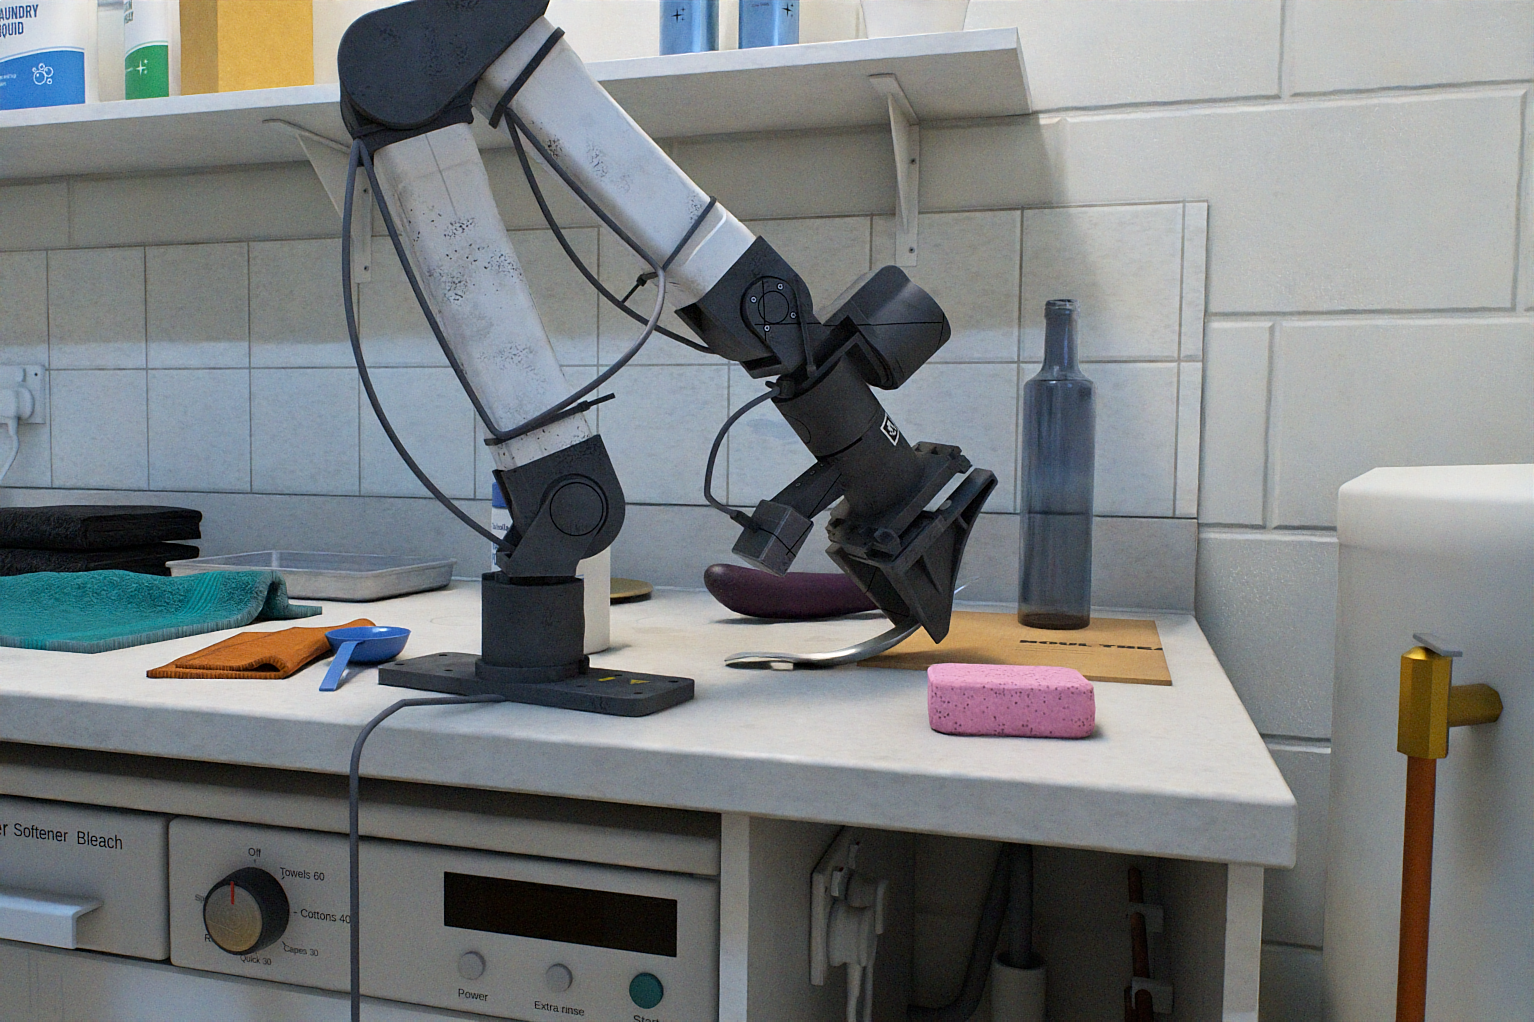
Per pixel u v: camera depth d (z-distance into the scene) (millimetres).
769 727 657
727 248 737
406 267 669
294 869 757
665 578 1291
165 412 1473
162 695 720
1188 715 700
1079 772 572
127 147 1353
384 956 742
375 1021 751
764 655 825
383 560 1319
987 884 1228
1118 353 1162
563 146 712
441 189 688
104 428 1500
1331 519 1121
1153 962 1187
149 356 1476
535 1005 714
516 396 710
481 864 720
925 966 1251
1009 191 1187
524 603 714
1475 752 700
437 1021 739
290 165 1411
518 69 693
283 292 1418
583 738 628
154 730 701
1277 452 1131
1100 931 1199
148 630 915
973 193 1196
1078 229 1166
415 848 736
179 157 1397
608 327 1307
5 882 823
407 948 737
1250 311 1131
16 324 1530
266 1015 774
